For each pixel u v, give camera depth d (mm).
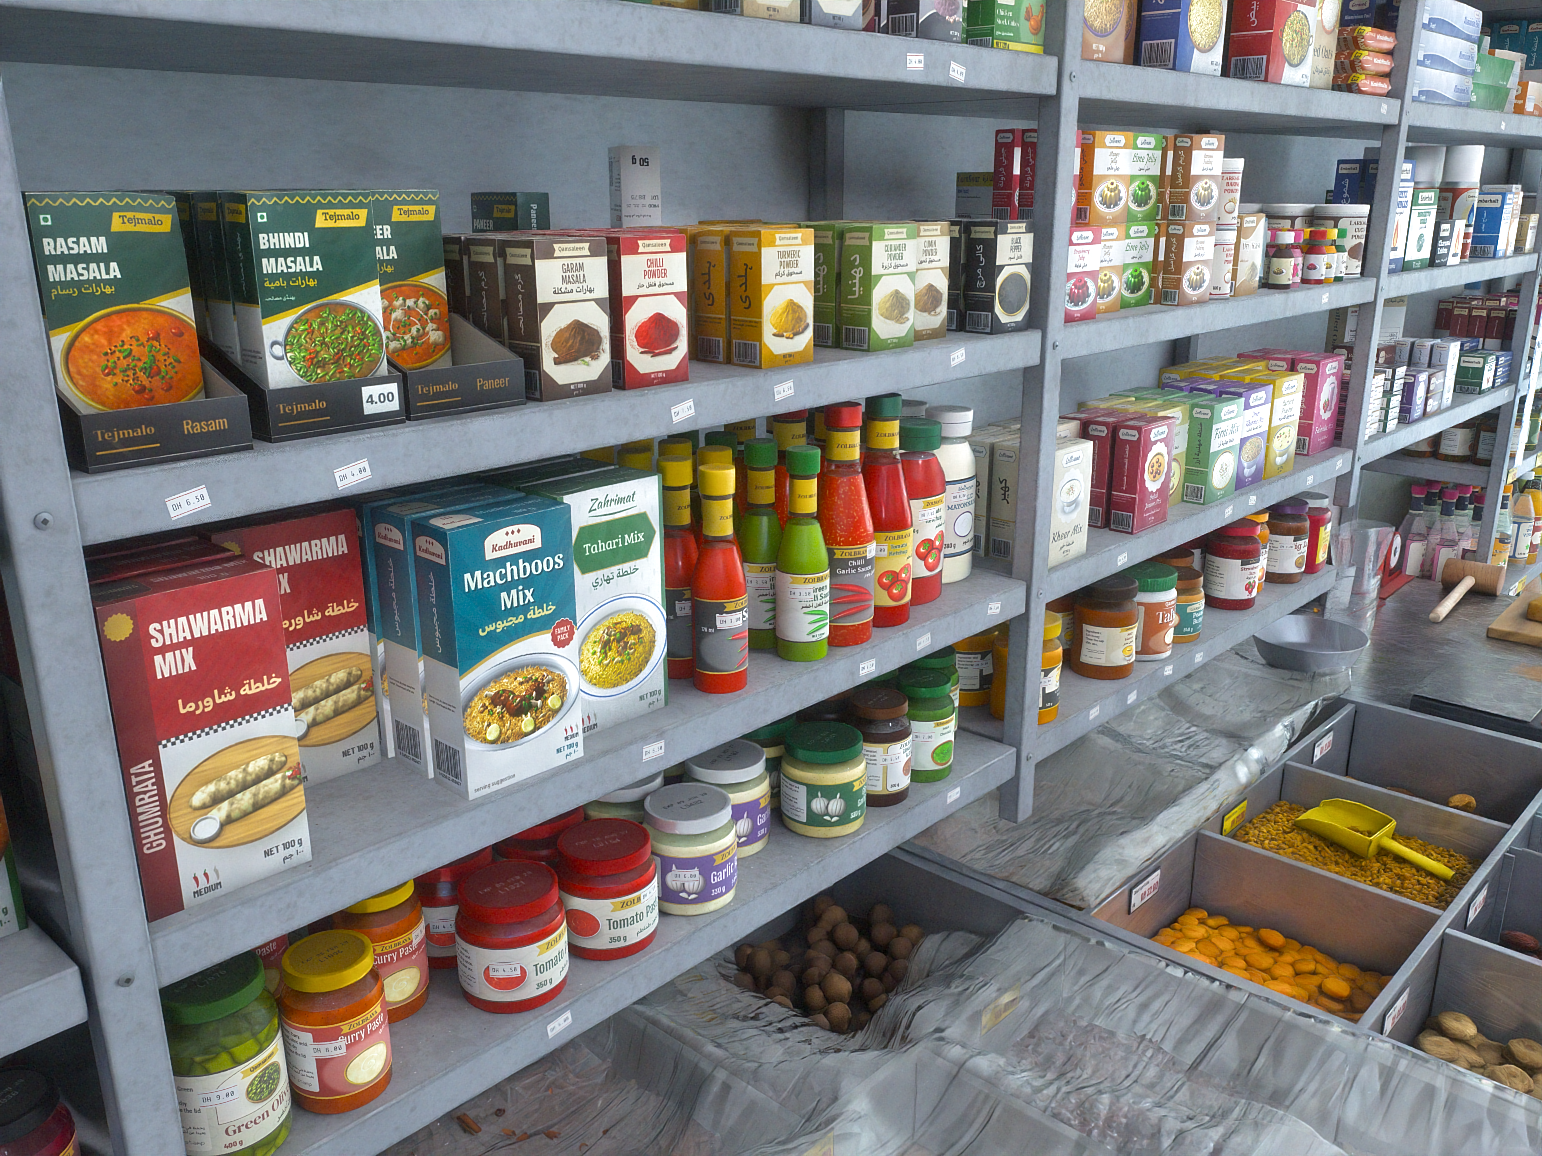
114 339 682
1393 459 2859
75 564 645
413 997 954
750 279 992
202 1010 771
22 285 603
